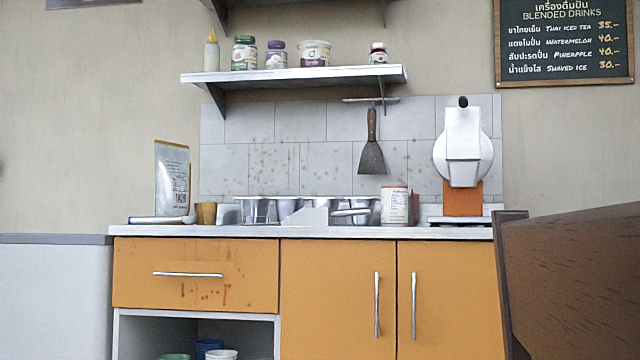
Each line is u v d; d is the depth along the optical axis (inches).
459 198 76.31
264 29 96.22
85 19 102.84
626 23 84.98
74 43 102.88
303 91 94.09
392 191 66.06
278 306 67.25
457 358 62.74
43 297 72.40
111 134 100.06
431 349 63.33
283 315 66.76
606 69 85.07
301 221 67.50
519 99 87.51
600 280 7.44
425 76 90.50
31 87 103.85
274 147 94.11
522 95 87.47
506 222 16.51
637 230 5.92
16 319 72.89
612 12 85.54
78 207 100.16
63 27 103.57
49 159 101.99
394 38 91.91
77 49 102.67
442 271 63.77
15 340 72.68
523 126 87.09
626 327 6.60
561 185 85.39
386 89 91.51
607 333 7.38
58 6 103.98
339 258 66.05
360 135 91.56
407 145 90.03
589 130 85.25
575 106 85.89
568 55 86.25
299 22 95.15
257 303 67.46
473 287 63.01
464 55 89.60
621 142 84.28
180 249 69.81
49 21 104.22
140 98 99.55
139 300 70.30
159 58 99.46
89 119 101.11
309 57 86.48
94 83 101.48
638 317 6.16
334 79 88.72
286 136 93.87
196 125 97.18
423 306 63.86
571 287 9.08
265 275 67.55
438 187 88.62
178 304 69.30
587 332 8.38
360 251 65.66
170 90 98.59
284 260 67.25
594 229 7.47
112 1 101.95
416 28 91.37
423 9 91.39
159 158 75.78
